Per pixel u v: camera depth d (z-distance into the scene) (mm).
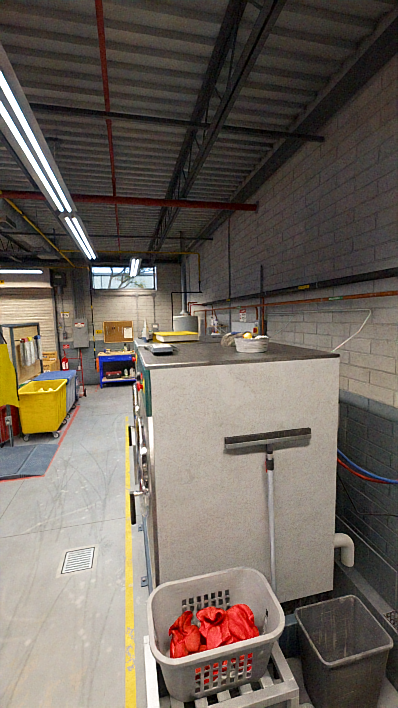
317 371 1544
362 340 2145
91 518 2831
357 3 1739
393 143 1823
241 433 1488
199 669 1192
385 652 1347
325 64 2167
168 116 2683
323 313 2550
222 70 2190
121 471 3682
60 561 2337
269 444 1486
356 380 2225
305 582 1671
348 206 2208
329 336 2491
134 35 1900
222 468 1485
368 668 1341
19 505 3059
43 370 6470
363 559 2061
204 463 1461
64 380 5398
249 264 3987
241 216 4164
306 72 2274
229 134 2969
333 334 2441
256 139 3066
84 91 2380
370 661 1335
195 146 3193
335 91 2134
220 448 1471
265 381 1486
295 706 1200
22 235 5068
